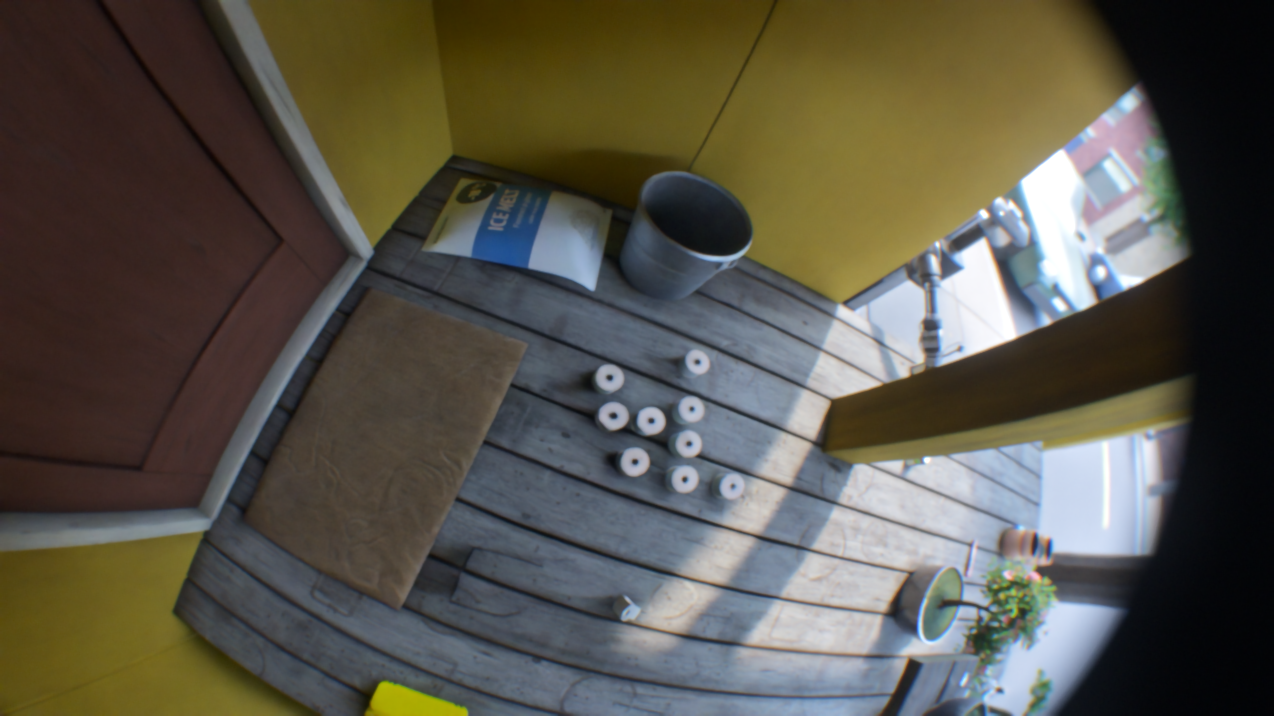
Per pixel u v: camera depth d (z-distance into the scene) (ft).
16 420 0.807
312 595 2.030
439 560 2.217
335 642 1.890
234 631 1.832
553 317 2.878
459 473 2.386
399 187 3.035
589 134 2.735
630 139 2.610
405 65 2.194
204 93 1.160
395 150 2.697
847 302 4.807
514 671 1.854
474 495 2.372
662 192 2.651
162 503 1.783
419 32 2.083
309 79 1.580
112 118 0.856
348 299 2.928
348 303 2.914
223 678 1.774
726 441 2.500
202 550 2.080
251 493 2.301
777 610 1.937
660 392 2.653
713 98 1.956
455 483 2.360
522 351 2.729
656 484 2.392
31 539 0.756
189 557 2.002
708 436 2.519
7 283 0.691
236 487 2.310
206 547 2.094
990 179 1.125
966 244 2.365
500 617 2.029
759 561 2.119
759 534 2.206
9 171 0.556
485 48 2.269
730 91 1.862
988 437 1.075
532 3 1.797
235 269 1.953
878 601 1.827
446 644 1.936
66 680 0.707
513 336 2.816
